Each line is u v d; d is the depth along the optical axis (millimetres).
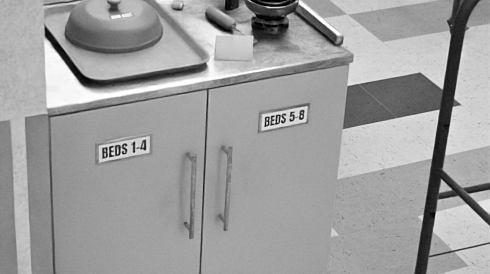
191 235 2964
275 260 3194
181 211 2970
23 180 2433
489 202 4192
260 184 3042
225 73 2843
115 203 2869
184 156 2892
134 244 2955
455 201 4186
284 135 3000
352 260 3851
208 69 2856
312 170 3098
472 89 4927
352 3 5615
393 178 4295
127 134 2788
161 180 2896
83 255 2901
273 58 2926
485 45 5298
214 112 2869
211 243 3065
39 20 2276
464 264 3865
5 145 2373
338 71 2977
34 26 2277
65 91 2724
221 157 2944
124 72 2812
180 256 3040
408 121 4664
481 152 4488
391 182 4271
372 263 3843
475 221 4084
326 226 3217
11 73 2304
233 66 2877
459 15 2629
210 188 2976
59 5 3074
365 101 4786
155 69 2834
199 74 2832
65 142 2723
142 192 2888
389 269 3820
